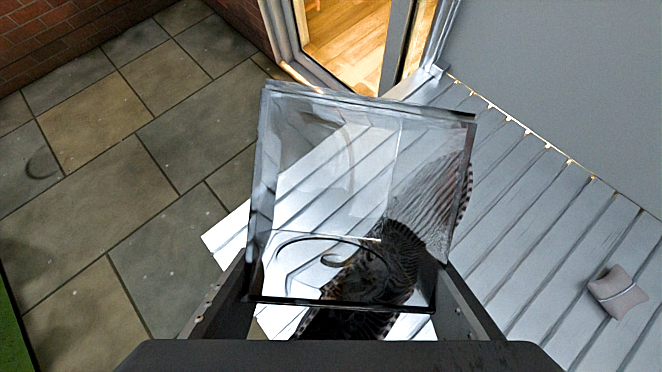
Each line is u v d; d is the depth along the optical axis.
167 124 1.701
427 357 0.057
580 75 0.545
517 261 0.595
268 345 0.061
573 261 0.578
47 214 1.494
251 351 0.059
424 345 0.060
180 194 1.507
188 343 0.061
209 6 2.151
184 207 1.472
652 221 0.603
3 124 1.766
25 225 1.474
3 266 1.391
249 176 1.528
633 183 0.597
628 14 0.439
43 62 1.882
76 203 1.512
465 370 0.055
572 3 0.484
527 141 0.698
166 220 1.447
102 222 1.459
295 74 1.816
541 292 0.558
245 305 0.104
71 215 1.484
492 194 0.646
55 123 1.748
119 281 1.332
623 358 0.506
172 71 1.882
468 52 0.704
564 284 0.561
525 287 0.563
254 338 1.205
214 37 2.000
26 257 1.402
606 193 0.634
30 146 1.684
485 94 0.745
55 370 1.191
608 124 0.562
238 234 0.649
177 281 1.318
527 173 0.663
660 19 0.416
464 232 0.625
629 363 0.503
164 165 1.583
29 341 1.245
